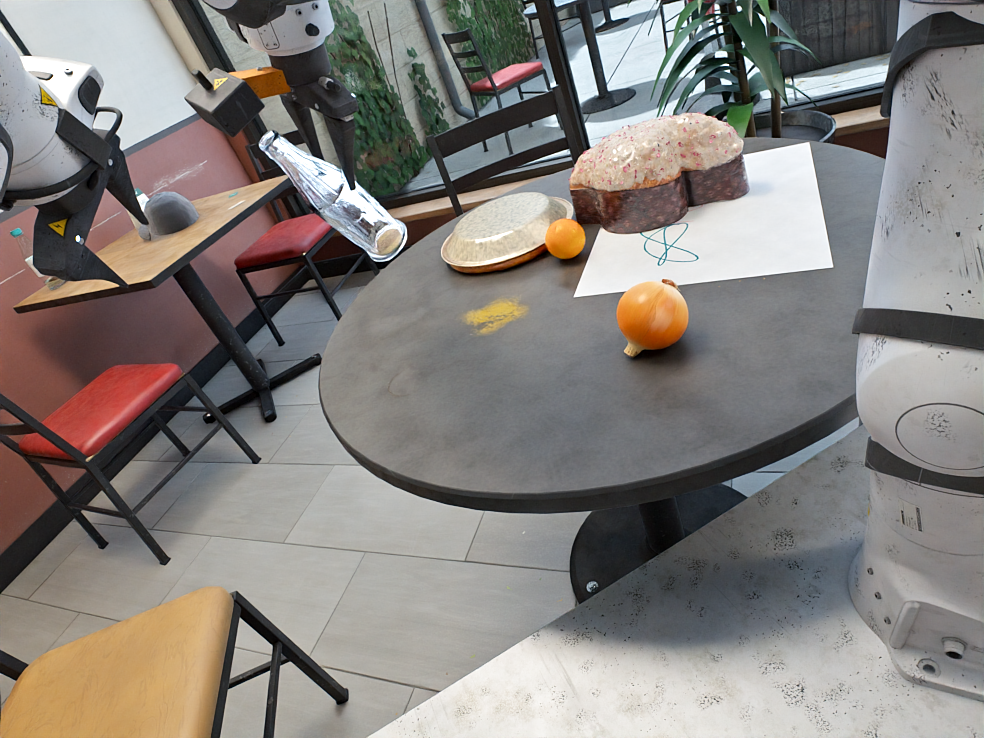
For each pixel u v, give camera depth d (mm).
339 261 3291
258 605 1599
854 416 550
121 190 592
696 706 558
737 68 1666
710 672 577
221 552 1820
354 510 1772
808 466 723
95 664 974
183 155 2785
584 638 647
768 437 536
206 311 2287
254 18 459
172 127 2742
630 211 917
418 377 812
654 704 571
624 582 683
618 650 624
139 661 946
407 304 1006
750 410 569
